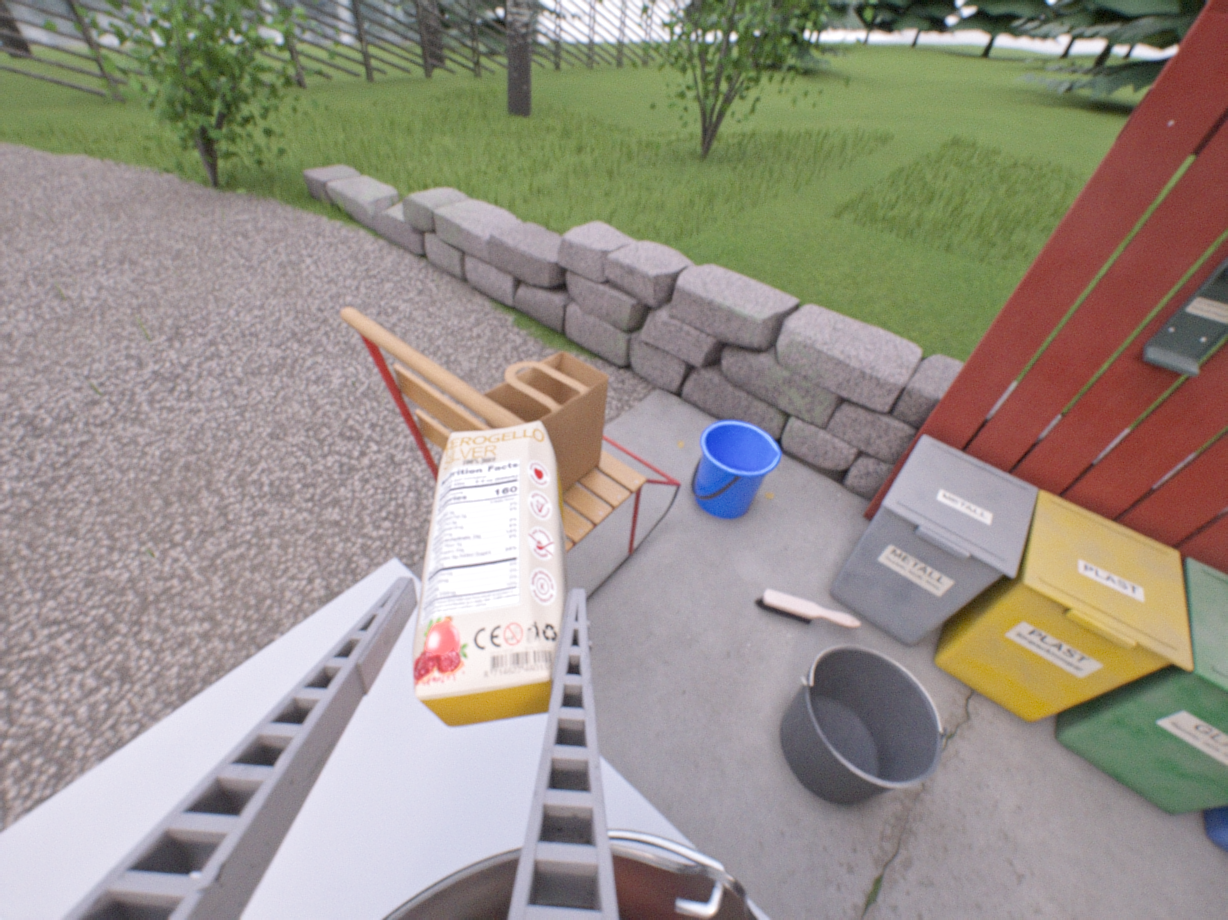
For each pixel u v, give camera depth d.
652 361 2.338
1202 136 0.948
